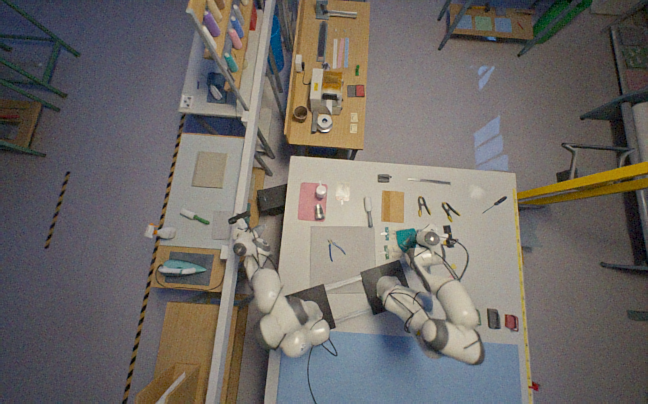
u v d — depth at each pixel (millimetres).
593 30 2837
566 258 2321
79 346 2094
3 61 2045
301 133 1656
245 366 2090
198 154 1592
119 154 2434
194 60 1635
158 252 1486
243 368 2087
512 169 2485
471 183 1558
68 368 2061
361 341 1366
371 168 1565
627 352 2171
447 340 681
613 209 2424
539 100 2644
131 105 2539
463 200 1536
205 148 1609
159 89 2581
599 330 2202
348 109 1697
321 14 1829
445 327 704
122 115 2515
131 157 2430
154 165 2419
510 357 1365
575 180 1366
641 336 2199
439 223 1504
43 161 2404
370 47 2732
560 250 2335
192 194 1548
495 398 1324
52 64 2404
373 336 1372
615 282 2287
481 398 1323
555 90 2672
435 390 1326
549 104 2637
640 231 2386
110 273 2214
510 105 2626
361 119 1685
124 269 2223
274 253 2277
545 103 2639
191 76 1611
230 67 1306
